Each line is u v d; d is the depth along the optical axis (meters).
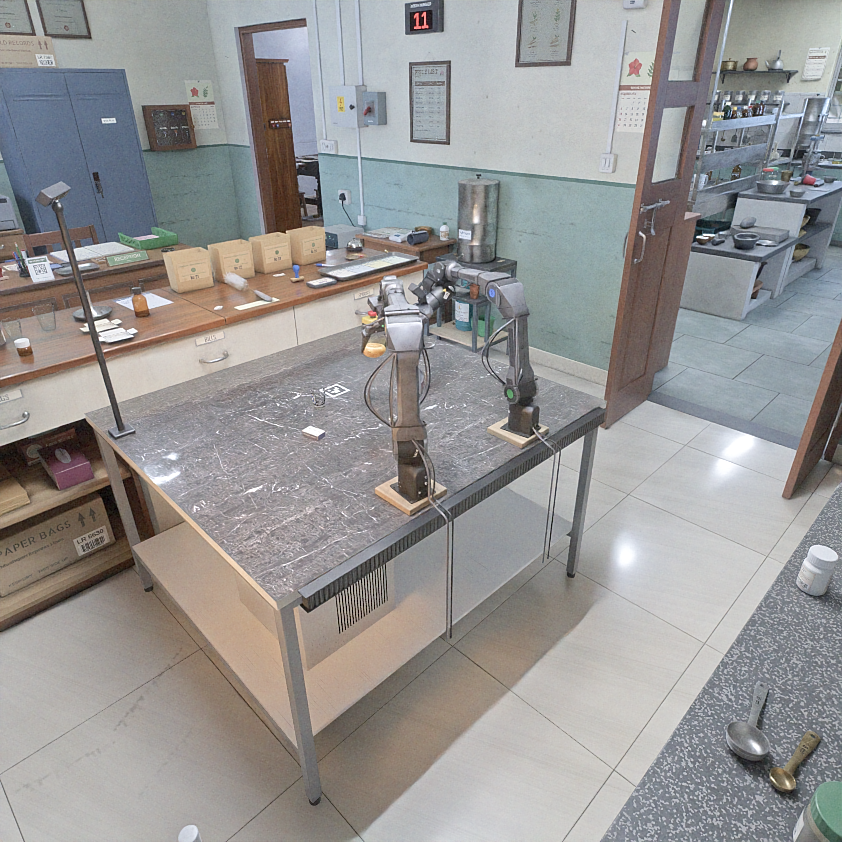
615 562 2.396
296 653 1.331
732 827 0.706
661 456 3.074
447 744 1.741
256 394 2.041
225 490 1.556
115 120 4.732
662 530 2.566
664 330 3.822
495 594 2.253
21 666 1.991
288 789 1.635
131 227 5.077
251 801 1.608
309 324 2.541
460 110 3.842
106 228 4.943
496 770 1.674
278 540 1.382
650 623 2.124
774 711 0.835
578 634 2.084
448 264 1.834
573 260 3.643
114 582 2.326
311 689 1.643
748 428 3.310
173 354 2.158
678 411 3.494
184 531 2.235
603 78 3.148
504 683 1.917
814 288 5.544
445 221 4.252
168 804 1.603
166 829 1.549
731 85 7.604
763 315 4.916
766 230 5.006
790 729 0.812
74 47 4.771
